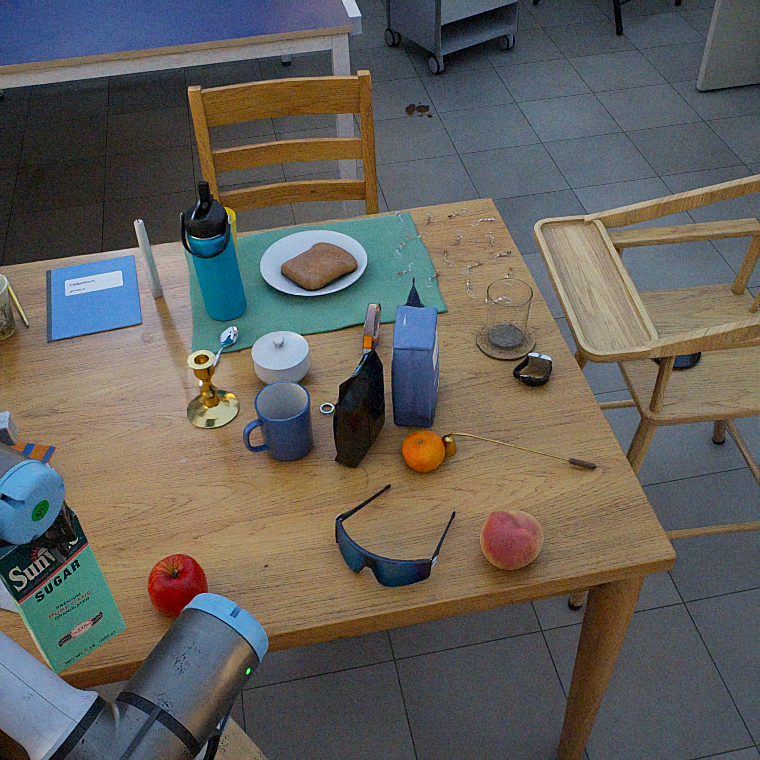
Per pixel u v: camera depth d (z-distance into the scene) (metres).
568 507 1.273
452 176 3.284
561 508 1.272
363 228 1.771
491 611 2.004
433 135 3.499
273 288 1.648
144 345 1.551
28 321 1.609
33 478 0.665
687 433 2.358
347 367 1.494
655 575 2.054
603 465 1.325
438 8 3.637
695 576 2.049
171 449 1.378
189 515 1.287
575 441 1.360
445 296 1.617
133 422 1.422
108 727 0.630
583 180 3.234
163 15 2.153
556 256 1.699
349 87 1.934
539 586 1.191
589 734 1.651
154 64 2.061
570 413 1.402
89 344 1.558
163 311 1.615
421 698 1.866
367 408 1.299
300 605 1.176
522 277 1.648
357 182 2.065
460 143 3.449
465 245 1.724
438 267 1.678
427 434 1.317
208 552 1.240
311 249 1.687
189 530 1.268
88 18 2.156
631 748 1.776
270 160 2.027
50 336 1.571
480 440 1.369
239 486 1.321
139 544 1.254
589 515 1.262
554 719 1.824
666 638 1.942
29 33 2.106
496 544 1.159
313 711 1.854
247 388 1.467
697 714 1.820
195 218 1.447
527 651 1.932
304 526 1.266
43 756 0.613
